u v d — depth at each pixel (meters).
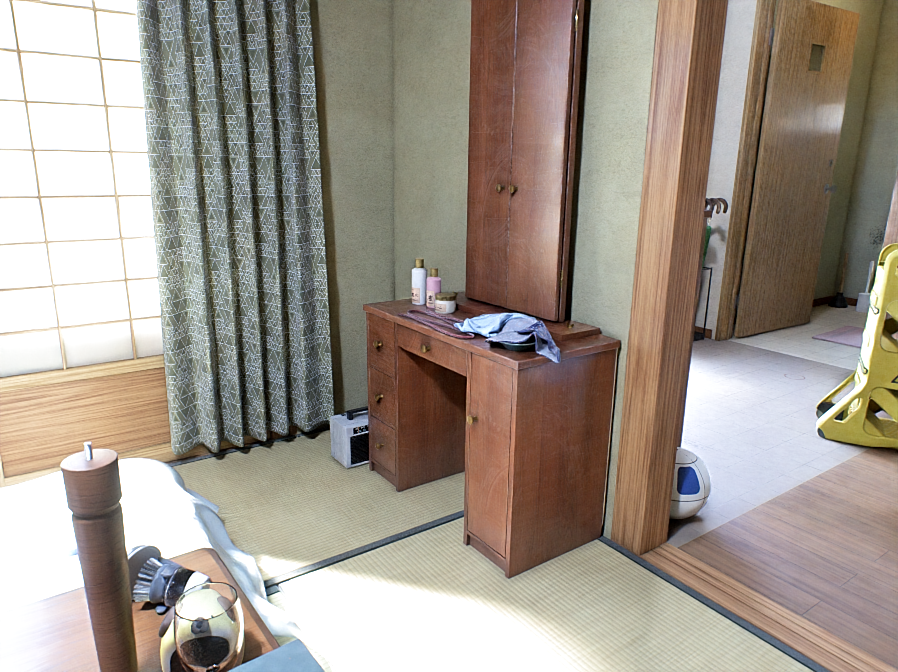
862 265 5.208
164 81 2.056
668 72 1.554
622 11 1.637
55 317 2.095
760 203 4.010
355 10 2.407
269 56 2.214
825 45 4.006
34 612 0.983
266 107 2.182
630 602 1.647
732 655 1.471
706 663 1.446
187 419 2.327
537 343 1.624
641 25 1.597
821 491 2.227
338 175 2.512
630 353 1.769
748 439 2.650
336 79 2.423
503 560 1.740
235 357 2.302
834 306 5.236
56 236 2.047
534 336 1.699
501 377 1.636
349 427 2.311
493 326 1.764
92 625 0.789
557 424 1.709
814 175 4.270
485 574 1.753
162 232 2.101
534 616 1.591
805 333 4.388
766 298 4.287
